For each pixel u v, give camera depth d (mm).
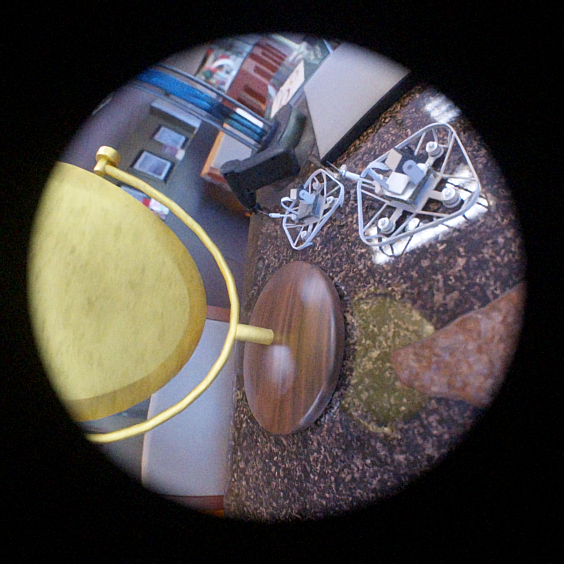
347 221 204
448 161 132
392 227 153
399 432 111
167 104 5049
